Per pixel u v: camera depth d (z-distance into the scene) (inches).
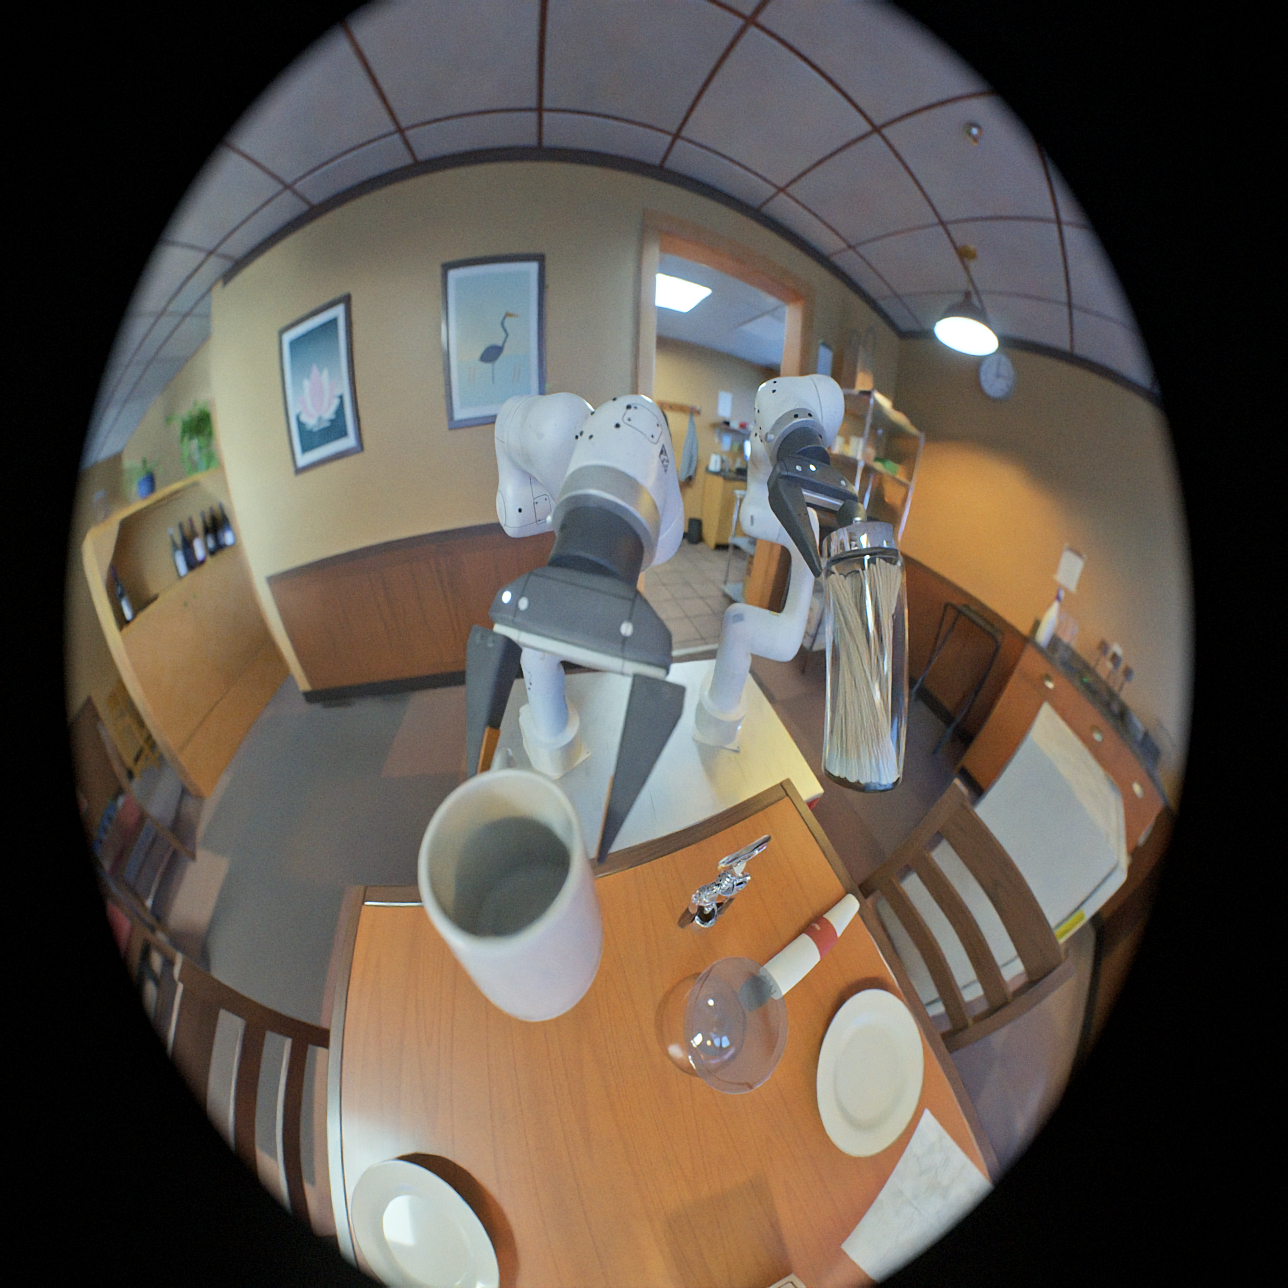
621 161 25.82
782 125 13.55
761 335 95.41
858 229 26.19
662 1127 4.96
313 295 19.50
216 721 27.84
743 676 22.58
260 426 23.98
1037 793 9.75
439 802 42.36
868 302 44.84
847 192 19.72
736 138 18.46
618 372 45.93
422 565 50.75
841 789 46.88
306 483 34.01
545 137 19.75
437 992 7.58
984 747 36.55
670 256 55.61
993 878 7.31
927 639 62.88
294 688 55.10
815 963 8.54
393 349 31.67
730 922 11.11
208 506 25.88
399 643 55.92
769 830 14.63
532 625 6.04
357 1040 4.59
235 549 35.45
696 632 89.73
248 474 25.93
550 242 31.74
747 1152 3.77
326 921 22.00
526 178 24.41
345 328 25.45
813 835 14.09
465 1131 3.79
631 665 6.02
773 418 10.87
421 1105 3.92
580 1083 6.15
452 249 27.28
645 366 45.94
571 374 44.04
